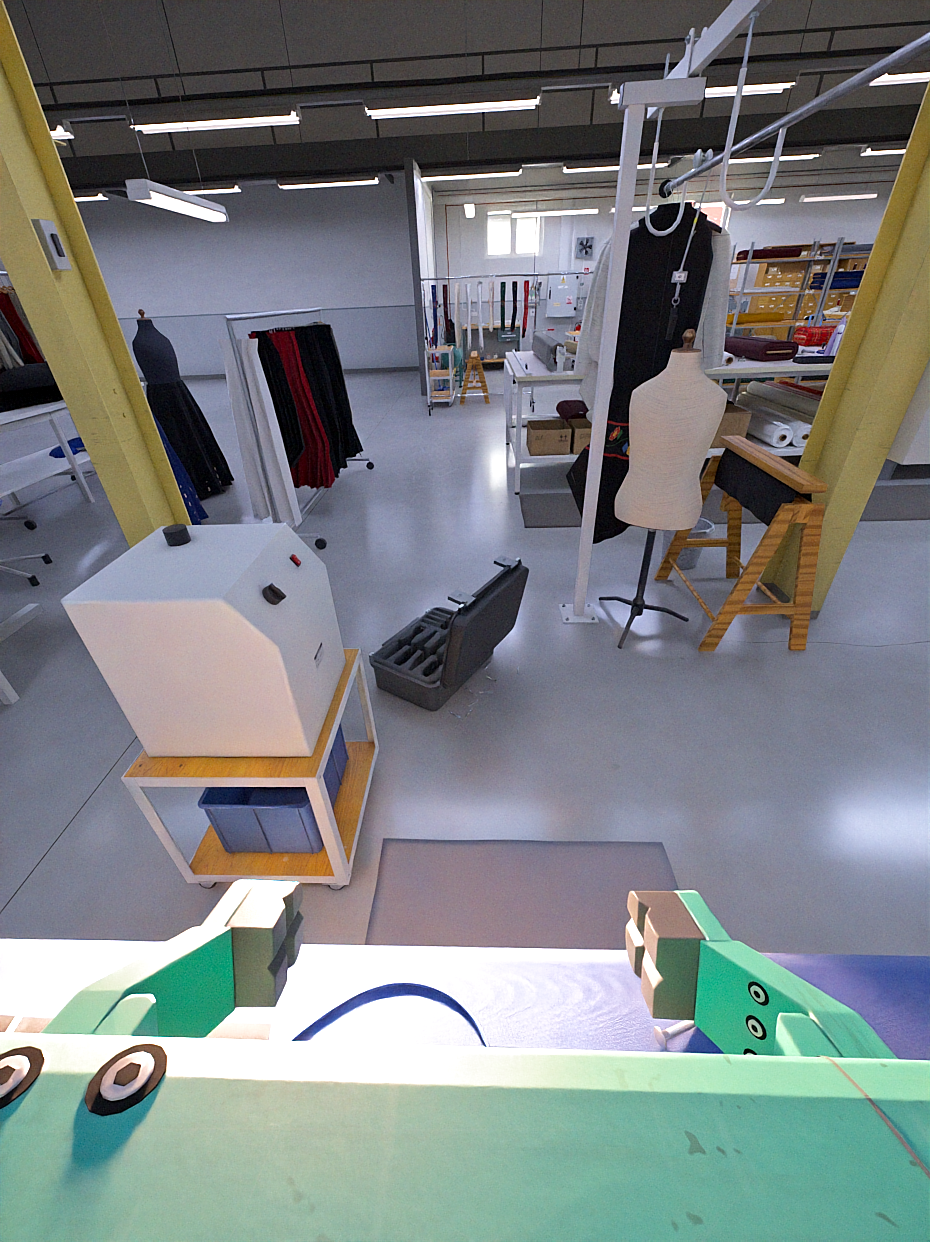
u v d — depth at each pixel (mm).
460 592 1750
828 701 1995
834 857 1458
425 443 5751
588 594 2767
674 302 2119
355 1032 421
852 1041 74
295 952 111
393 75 8768
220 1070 61
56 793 1762
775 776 1703
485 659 2271
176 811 1679
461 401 7690
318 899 1414
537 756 1817
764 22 8283
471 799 1674
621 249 1731
